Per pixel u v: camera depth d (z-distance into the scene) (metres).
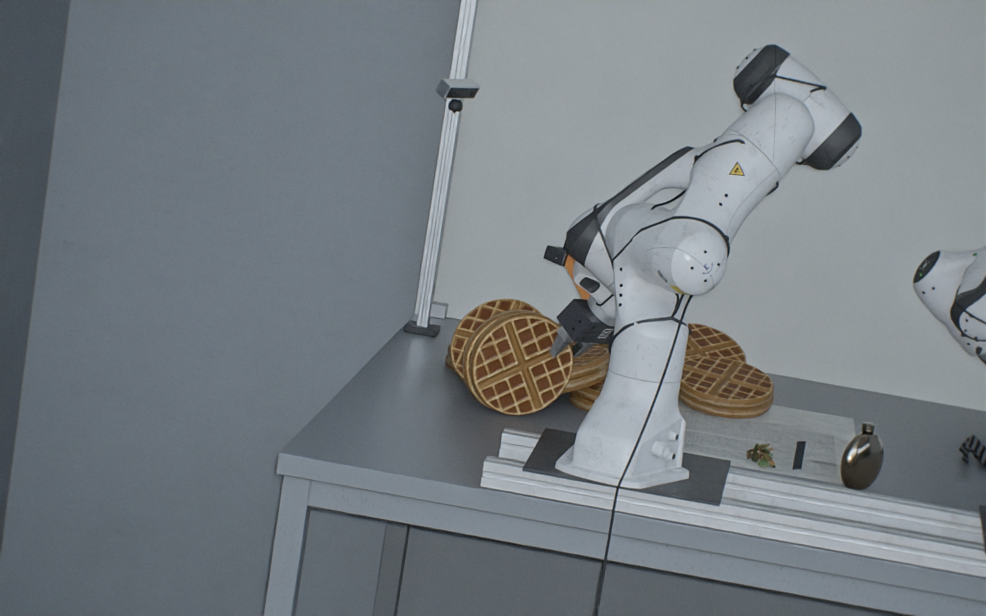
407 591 5.899
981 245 5.497
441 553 5.879
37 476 5.934
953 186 5.487
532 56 5.548
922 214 5.502
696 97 5.521
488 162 5.591
